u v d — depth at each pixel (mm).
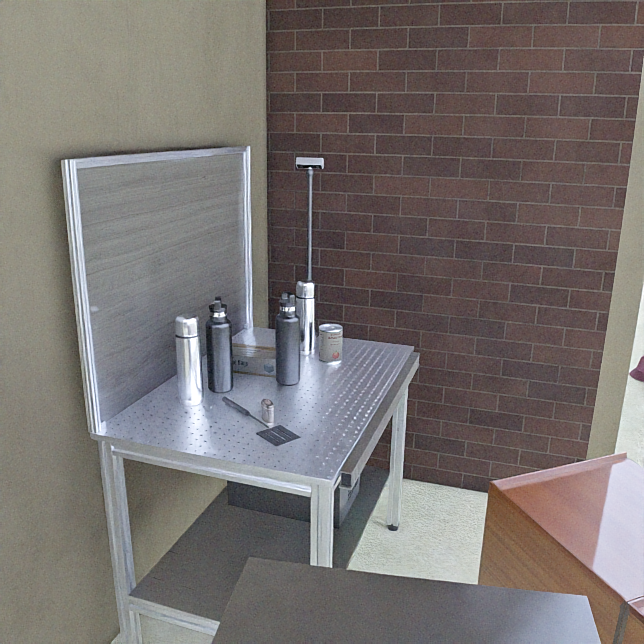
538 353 2407
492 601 844
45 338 1455
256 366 1927
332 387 1859
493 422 2541
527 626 800
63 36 1396
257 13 2311
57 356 1500
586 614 819
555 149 2191
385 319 2567
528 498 1523
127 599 1709
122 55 1603
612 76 2070
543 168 2221
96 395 1542
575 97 2124
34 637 1509
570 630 792
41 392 1460
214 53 2048
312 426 1618
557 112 2155
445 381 2558
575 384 2394
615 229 2199
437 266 2440
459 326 2477
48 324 1460
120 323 1638
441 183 2348
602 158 2150
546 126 2179
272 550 1903
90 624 1726
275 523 2034
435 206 2379
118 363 1648
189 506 2223
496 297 2400
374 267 2521
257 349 1983
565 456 2484
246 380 1900
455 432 2606
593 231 2225
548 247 2289
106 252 1551
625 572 1261
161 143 1820
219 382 1787
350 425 1626
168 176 1775
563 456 2487
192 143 1983
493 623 805
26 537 1455
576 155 2174
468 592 861
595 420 2407
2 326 1326
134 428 1591
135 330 1705
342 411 1705
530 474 1605
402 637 782
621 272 2232
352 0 2266
